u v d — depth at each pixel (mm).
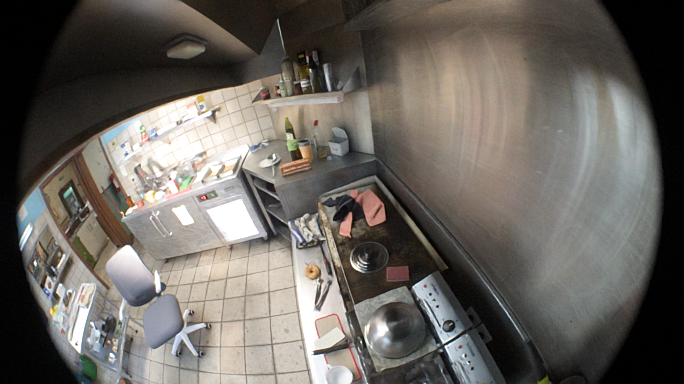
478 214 527
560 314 194
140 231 1523
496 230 455
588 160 148
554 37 121
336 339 662
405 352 439
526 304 324
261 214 1984
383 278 779
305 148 1375
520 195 351
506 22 208
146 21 165
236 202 1697
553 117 210
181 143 1820
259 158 1750
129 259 867
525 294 334
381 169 1291
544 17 113
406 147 903
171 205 1510
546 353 190
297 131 1834
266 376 930
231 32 551
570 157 192
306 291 950
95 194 1561
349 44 1021
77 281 737
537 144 271
